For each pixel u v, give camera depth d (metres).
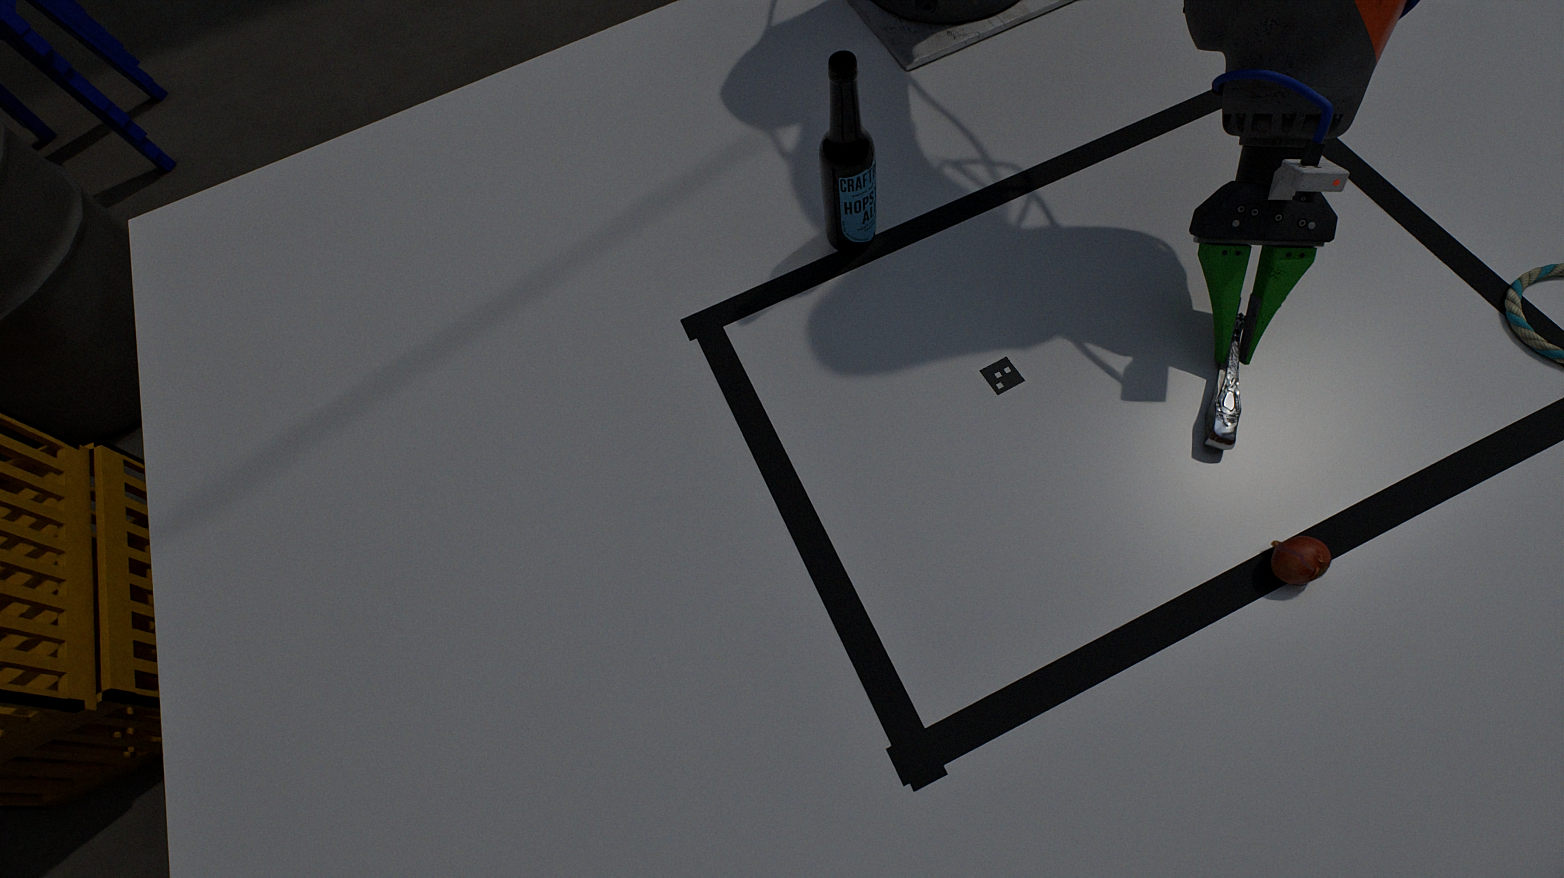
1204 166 0.871
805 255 0.871
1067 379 0.770
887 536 0.717
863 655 0.672
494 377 0.840
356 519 0.780
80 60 2.578
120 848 1.456
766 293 0.853
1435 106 0.876
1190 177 0.866
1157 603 0.667
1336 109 0.624
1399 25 0.937
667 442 0.783
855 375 0.796
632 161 0.963
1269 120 0.644
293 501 0.796
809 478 0.751
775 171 0.932
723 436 0.780
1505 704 0.607
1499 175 0.826
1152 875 0.580
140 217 1.008
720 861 0.613
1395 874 0.566
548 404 0.818
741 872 0.608
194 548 0.784
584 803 0.641
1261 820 0.589
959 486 0.732
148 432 0.854
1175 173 0.871
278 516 0.790
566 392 0.822
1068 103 0.934
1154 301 0.800
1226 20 0.633
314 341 0.887
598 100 1.019
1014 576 0.689
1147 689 0.637
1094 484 0.719
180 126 2.378
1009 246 0.849
